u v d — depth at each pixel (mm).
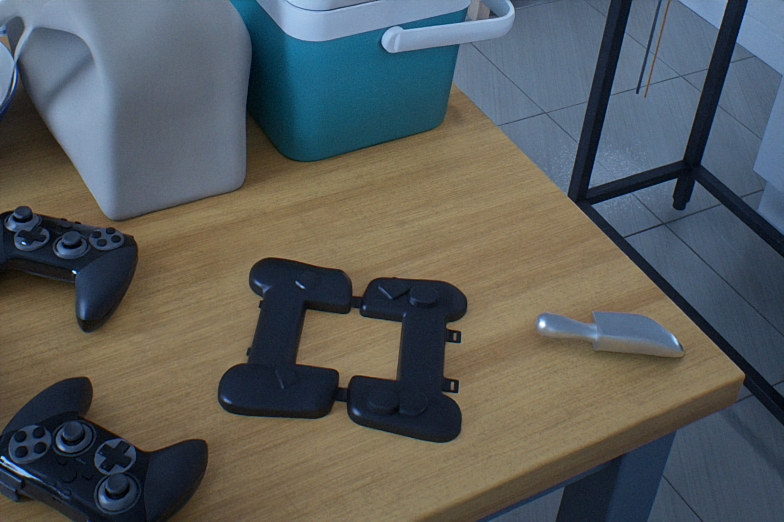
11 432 918
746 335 2398
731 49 2503
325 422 1005
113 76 1116
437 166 1319
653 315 1152
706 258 2589
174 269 1143
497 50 3239
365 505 939
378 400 1006
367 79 1278
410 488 957
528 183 1309
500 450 997
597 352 1103
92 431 921
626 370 1088
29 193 1216
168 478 893
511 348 1097
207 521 914
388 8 1238
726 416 2214
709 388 1079
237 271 1149
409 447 991
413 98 1331
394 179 1293
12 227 1105
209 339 1071
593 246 1230
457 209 1260
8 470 900
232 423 995
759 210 2723
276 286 1116
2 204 1198
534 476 993
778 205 2668
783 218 2662
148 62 1135
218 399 1012
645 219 2681
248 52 1246
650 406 1054
